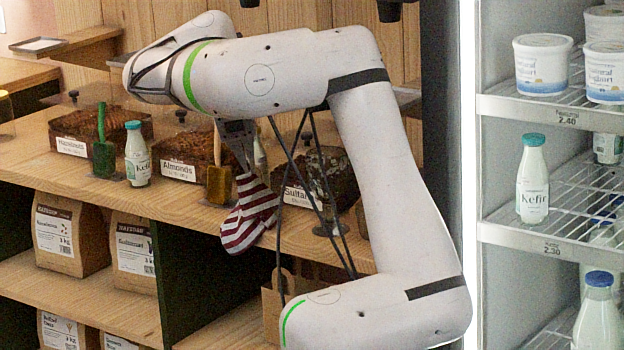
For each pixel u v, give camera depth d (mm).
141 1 3189
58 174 2899
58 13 3412
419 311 1721
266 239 2472
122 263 3113
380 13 2377
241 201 2449
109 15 3283
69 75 3469
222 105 1762
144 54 2115
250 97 1746
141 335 2894
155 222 2719
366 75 1817
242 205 2452
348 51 1819
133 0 3206
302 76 1775
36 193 3277
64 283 3207
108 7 3276
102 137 2821
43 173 2913
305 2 2848
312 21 2853
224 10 3016
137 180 2760
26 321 3490
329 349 1658
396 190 1783
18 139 3186
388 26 2722
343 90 1807
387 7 2361
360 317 1679
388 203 1780
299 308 1676
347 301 1690
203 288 2896
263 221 2476
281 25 2916
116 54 3316
